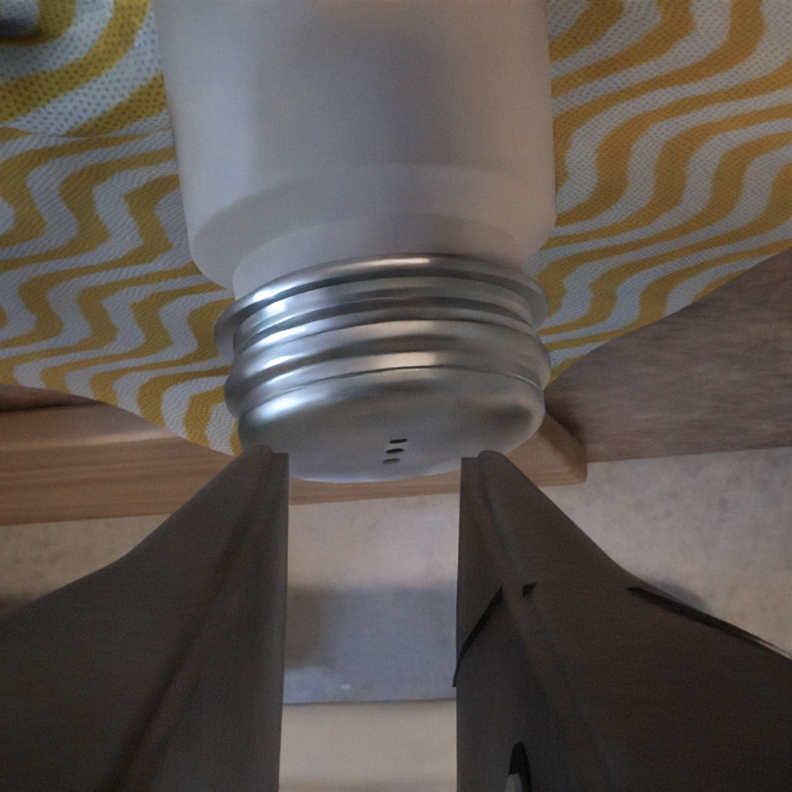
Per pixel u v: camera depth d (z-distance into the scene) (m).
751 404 0.654
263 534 0.111
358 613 0.751
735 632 0.094
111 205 0.467
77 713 0.081
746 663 0.090
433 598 0.743
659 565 0.719
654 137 0.434
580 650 0.091
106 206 0.468
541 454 0.660
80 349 0.579
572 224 0.479
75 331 0.562
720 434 0.692
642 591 0.100
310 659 0.752
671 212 0.477
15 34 0.374
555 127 0.424
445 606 0.741
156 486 0.705
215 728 0.094
